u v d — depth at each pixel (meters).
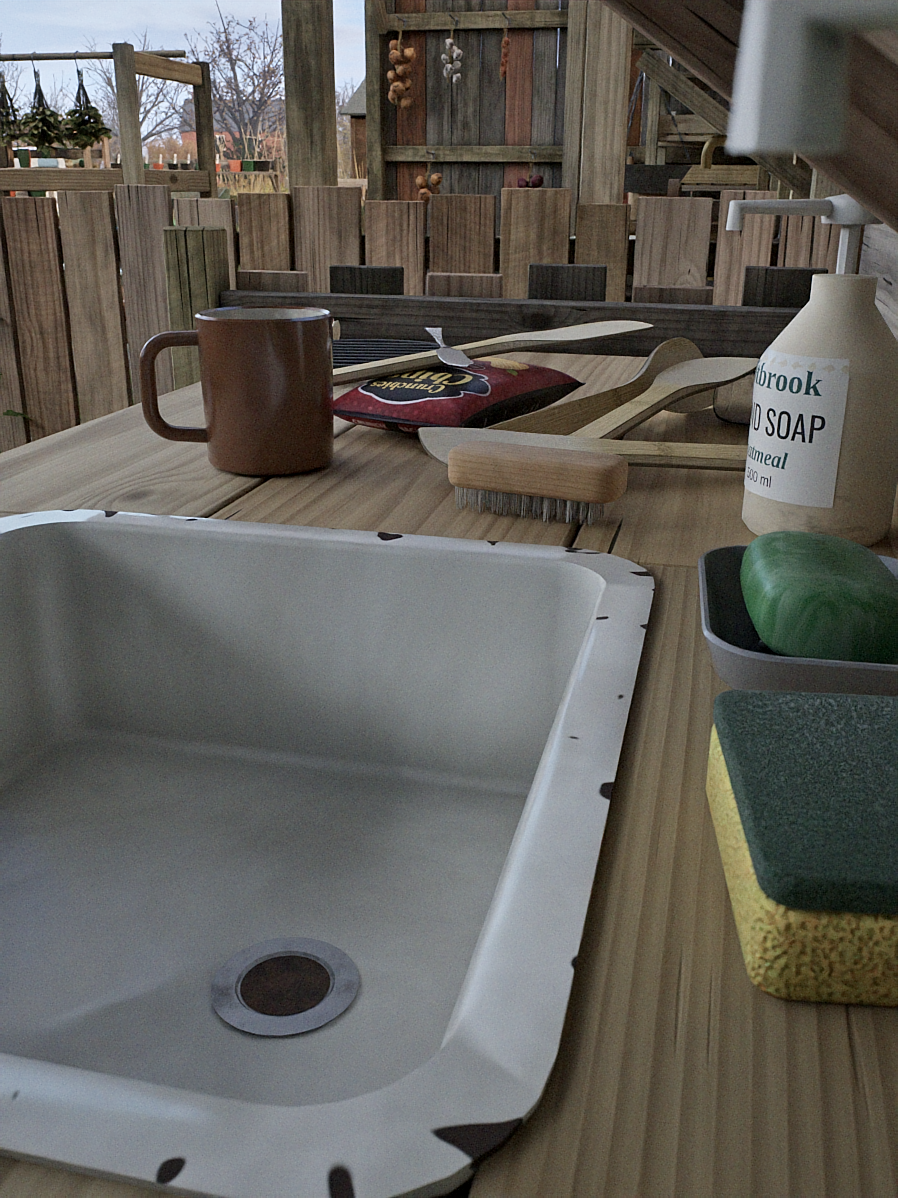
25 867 0.494
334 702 0.570
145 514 0.584
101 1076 0.216
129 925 0.457
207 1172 0.195
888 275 0.938
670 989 0.244
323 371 0.663
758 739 0.287
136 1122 0.206
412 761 0.571
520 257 1.993
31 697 0.583
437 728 0.561
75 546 0.574
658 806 0.317
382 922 0.460
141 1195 0.193
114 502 0.613
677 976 0.248
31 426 2.341
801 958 0.235
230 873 0.492
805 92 0.073
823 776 0.269
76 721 0.608
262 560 0.552
